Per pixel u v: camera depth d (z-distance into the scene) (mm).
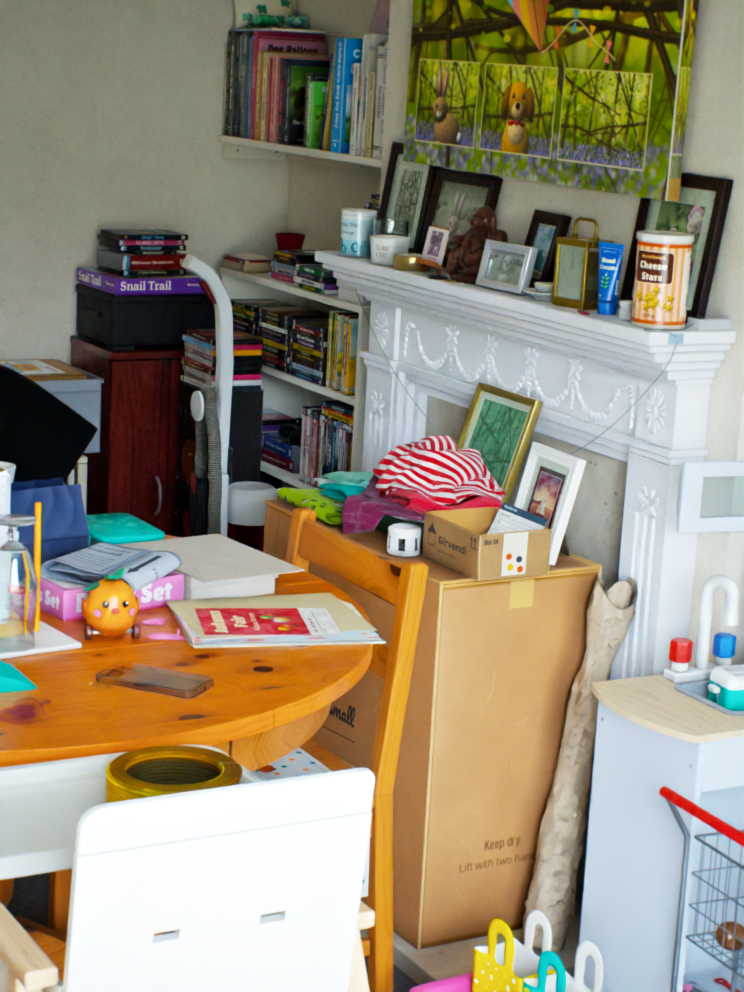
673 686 3476
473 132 4207
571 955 3770
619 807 3446
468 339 4255
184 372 5303
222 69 5557
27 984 2044
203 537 3527
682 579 3728
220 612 3200
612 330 3590
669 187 3656
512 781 3786
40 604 3210
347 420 4948
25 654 2980
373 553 3433
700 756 3252
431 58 4339
